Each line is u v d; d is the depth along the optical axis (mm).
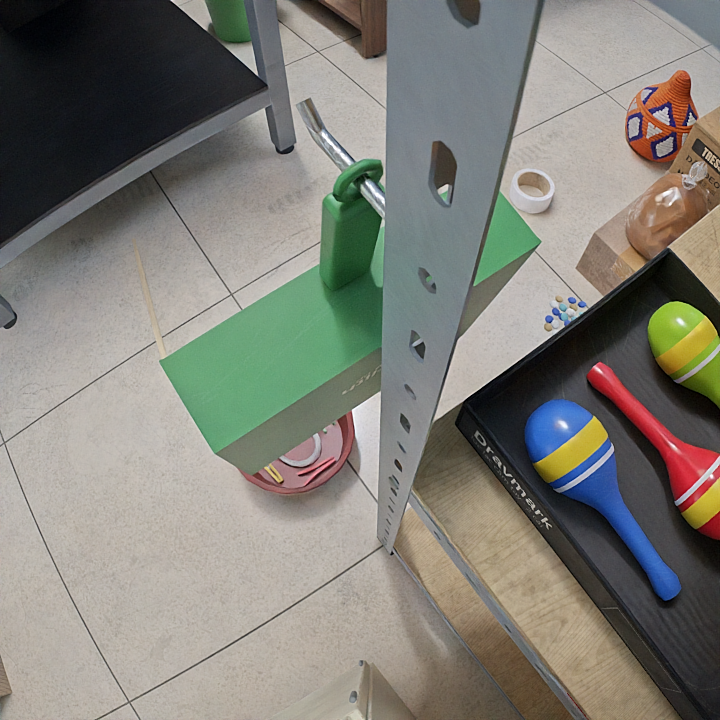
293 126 1309
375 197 227
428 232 164
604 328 489
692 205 942
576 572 395
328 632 933
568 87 1475
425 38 109
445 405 1099
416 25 109
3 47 1331
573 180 1325
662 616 385
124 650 916
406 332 232
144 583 970
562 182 1322
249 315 317
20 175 1089
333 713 479
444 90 116
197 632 933
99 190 1091
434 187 149
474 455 451
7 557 983
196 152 1392
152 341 1173
